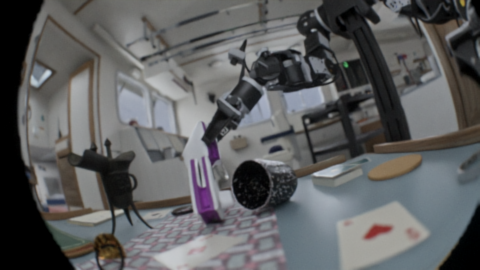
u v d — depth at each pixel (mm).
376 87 536
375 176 255
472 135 143
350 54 3290
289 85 466
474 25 85
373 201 186
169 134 2320
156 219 357
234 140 2963
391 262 74
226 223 268
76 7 872
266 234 196
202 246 187
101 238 134
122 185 274
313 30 647
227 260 148
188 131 3107
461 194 82
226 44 2108
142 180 1476
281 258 134
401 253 77
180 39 1880
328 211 213
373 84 535
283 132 1956
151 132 1818
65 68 1340
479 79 86
